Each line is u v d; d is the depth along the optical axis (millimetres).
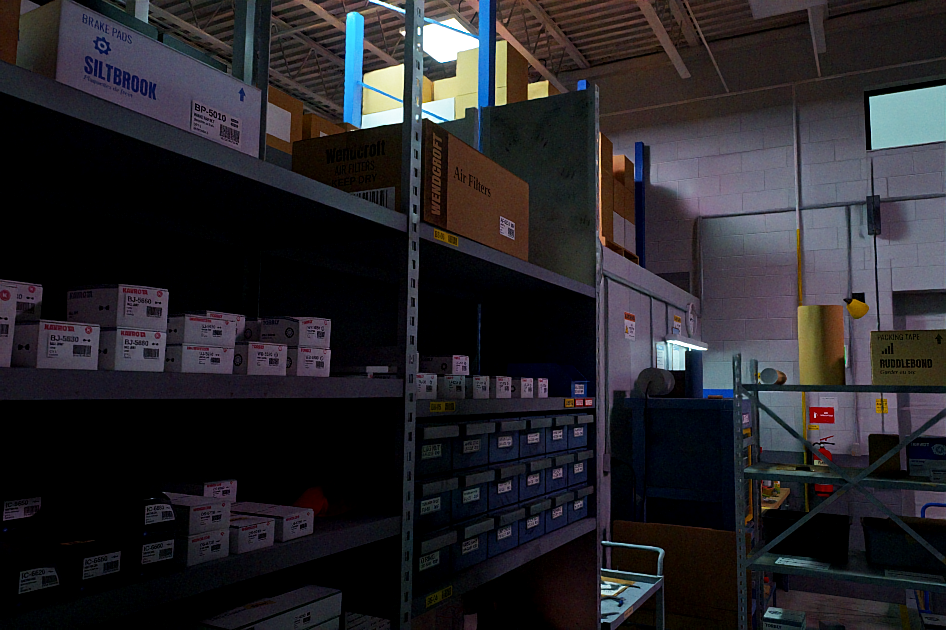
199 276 1570
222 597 1196
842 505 6319
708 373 6953
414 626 2217
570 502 2258
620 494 4598
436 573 1556
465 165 1681
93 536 965
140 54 967
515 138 2694
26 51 905
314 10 5691
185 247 1541
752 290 6838
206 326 1030
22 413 1232
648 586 3219
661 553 3309
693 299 6763
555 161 2608
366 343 2085
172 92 1008
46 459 1265
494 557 1810
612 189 6377
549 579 2469
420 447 1519
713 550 3973
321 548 1205
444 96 5135
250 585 1270
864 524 3531
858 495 6270
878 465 3093
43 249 1274
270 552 1103
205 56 1675
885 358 3309
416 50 1515
